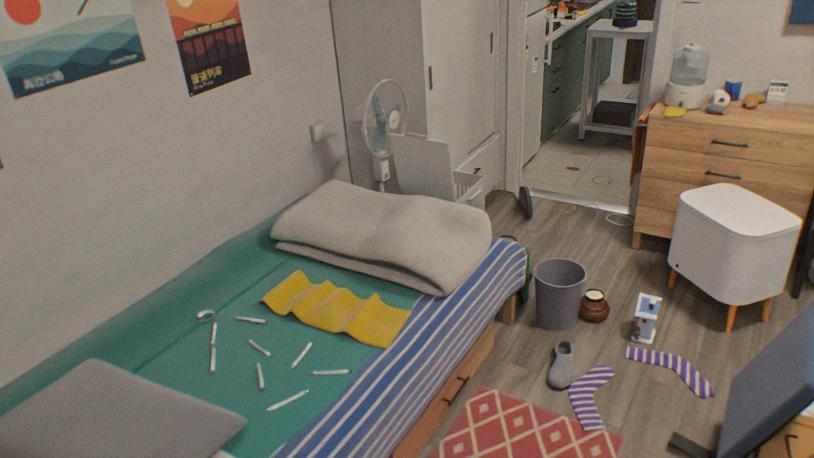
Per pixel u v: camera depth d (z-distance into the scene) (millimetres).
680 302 2908
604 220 3645
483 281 2411
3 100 1854
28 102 1918
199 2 2388
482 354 2577
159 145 2373
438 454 2214
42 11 1894
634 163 3282
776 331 2683
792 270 3076
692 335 2697
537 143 4476
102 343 2120
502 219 3736
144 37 2218
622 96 5649
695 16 3014
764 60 2943
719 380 2449
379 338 2076
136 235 2370
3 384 2040
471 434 2285
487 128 3799
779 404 1672
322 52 3089
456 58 3197
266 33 2731
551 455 2178
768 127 2691
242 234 2753
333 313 2190
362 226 2519
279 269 2525
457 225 2447
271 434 1750
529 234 3558
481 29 3427
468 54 3353
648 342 2660
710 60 3069
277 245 2621
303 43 2954
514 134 3845
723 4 2926
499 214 3795
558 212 3765
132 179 2302
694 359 2564
